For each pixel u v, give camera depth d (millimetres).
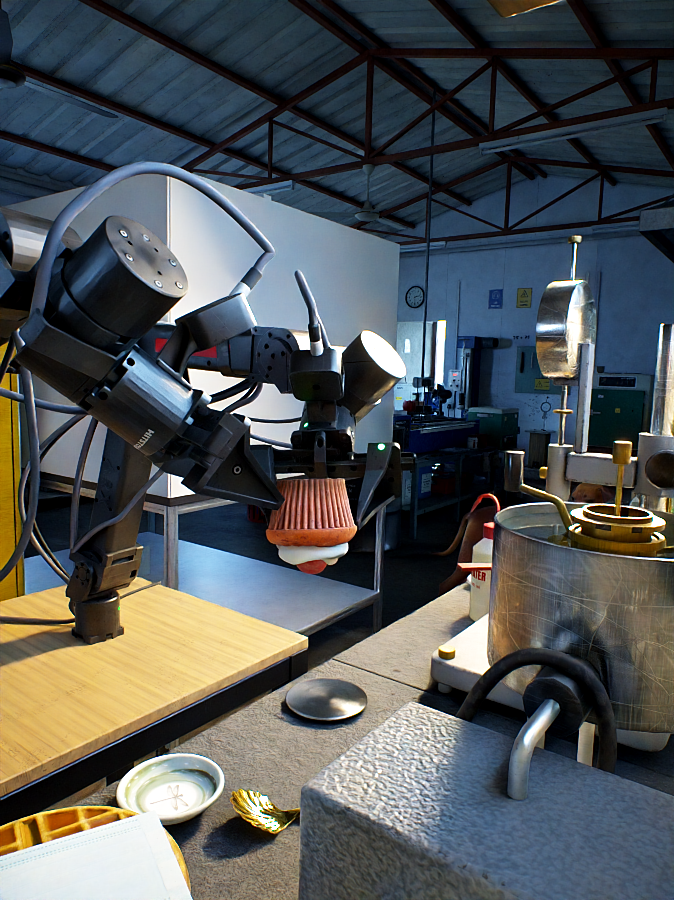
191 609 1044
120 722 707
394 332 2962
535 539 403
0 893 403
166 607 1049
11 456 2325
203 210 1997
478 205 8903
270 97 5621
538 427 8656
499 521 482
